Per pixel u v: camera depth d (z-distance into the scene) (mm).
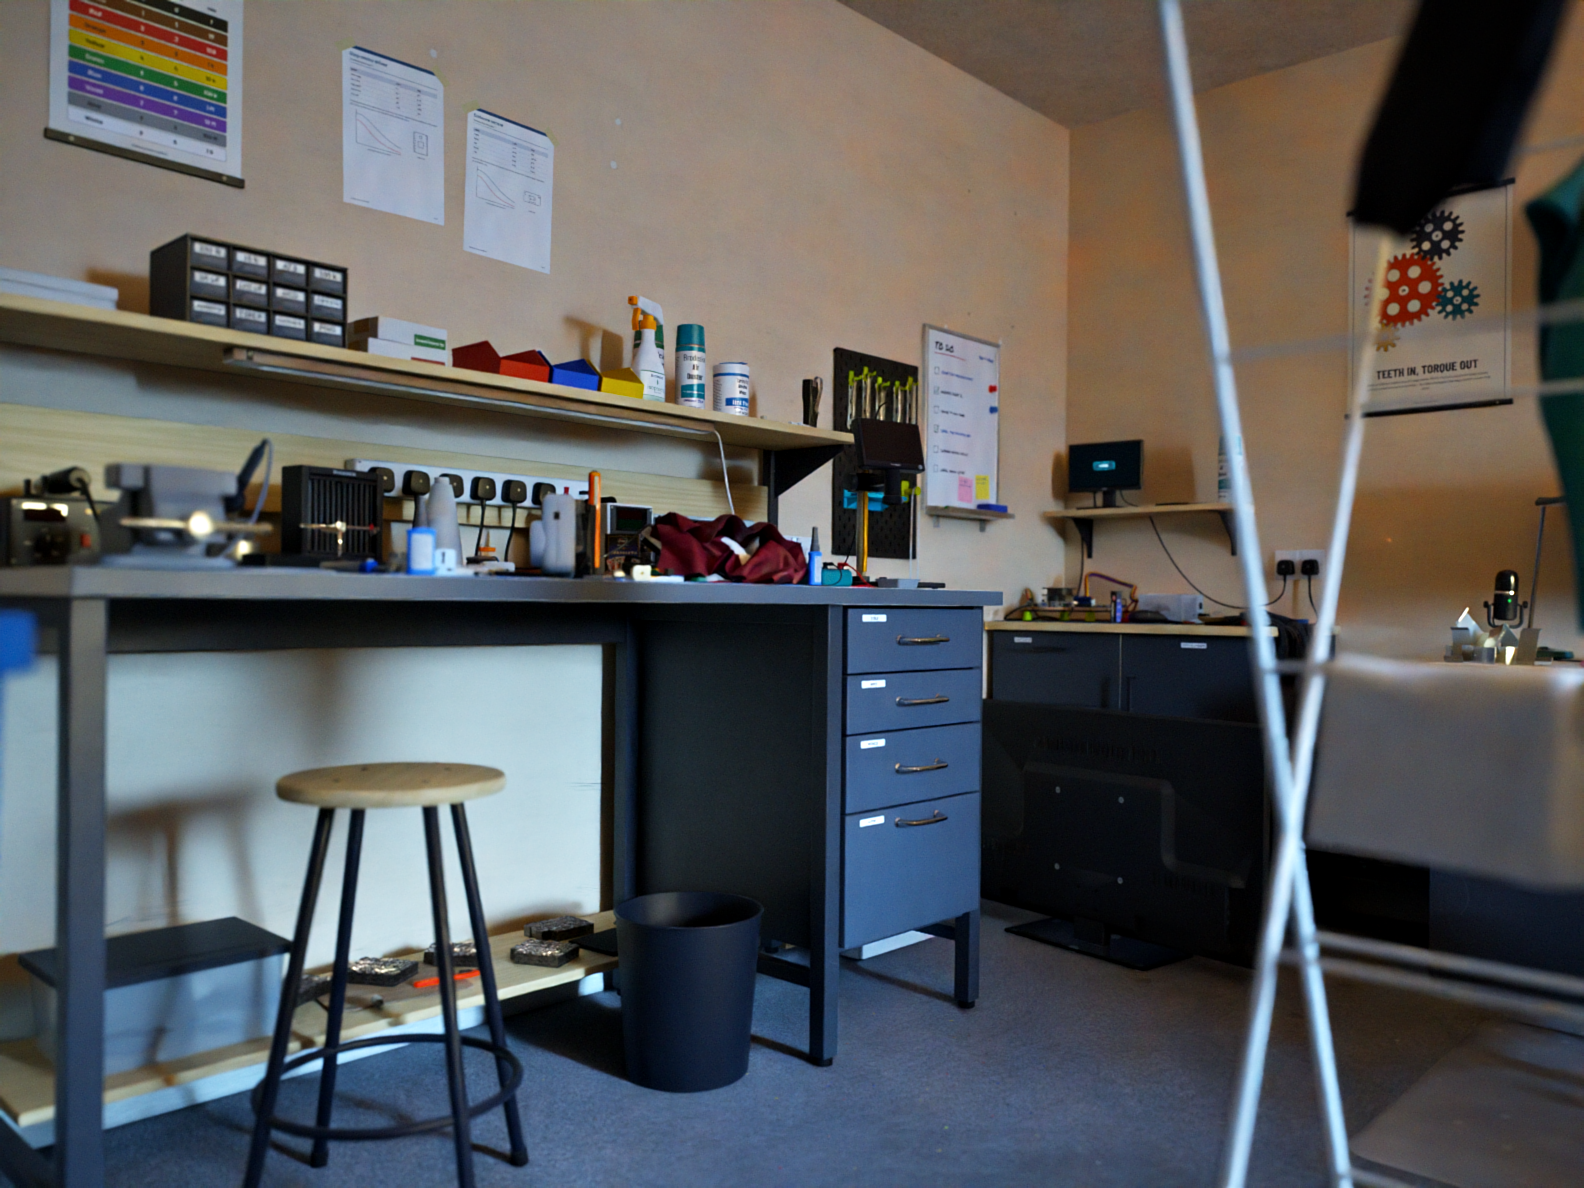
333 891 2296
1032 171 4019
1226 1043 2451
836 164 3310
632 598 1889
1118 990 2783
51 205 1940
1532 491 3238
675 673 2639
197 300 1847
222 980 2149
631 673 2698
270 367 1914
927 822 2428
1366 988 2817
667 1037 2164
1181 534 3904
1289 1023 2574
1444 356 3380
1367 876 3112
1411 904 3424
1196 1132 2034
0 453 1859
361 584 1565
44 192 1933
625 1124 2040
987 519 3815
